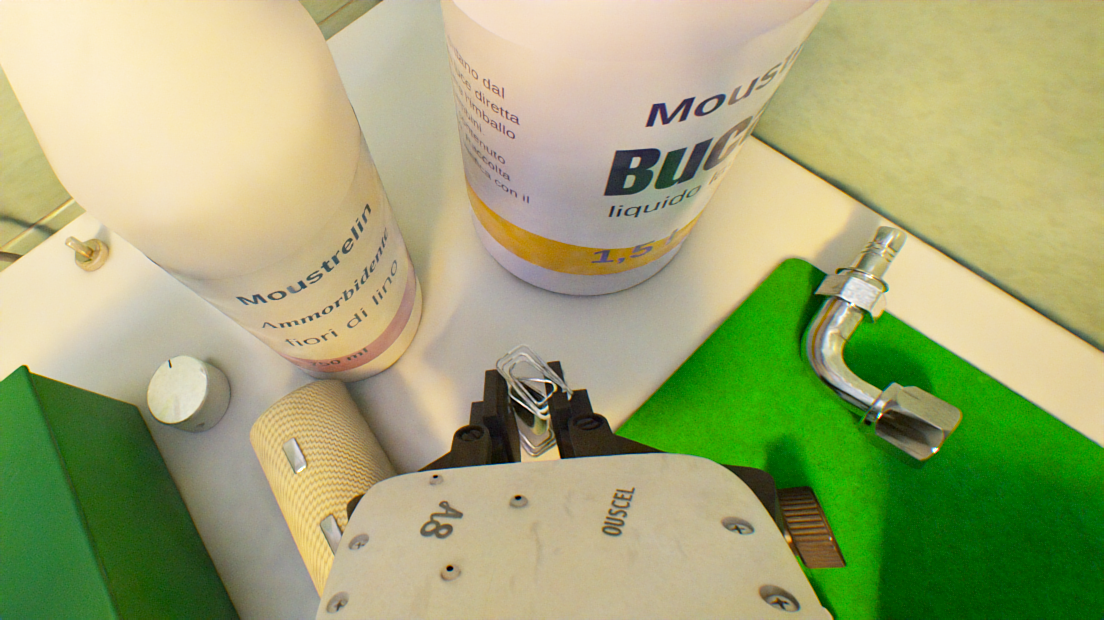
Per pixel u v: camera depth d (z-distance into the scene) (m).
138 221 0.124
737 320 0.231
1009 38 0.180
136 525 0.209
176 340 0.298
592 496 0.130
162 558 0.209
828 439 0.205
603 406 0.231
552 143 0.159
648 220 0.188
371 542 0.136
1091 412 0.192
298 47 0.123
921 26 0.199
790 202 0.251
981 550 0.181
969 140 0.209
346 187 0.152
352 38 0.375
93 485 0.204
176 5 0.100
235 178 0.119
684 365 0.228
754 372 0.221
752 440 0.211
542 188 0.182
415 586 0.116
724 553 0.106
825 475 0.200
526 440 0.229
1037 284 0.220
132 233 0.130
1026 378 0.201
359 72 0.358
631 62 0.124
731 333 0.230
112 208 0.123
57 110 0.107
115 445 0.237
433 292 0.274
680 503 0.122
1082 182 0.188
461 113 0.195
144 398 0.287
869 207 0.261
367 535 0.139
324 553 0.193
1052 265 0.211
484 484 0.146
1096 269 0.200
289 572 0.232
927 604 0.178
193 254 0.137
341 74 0.361
